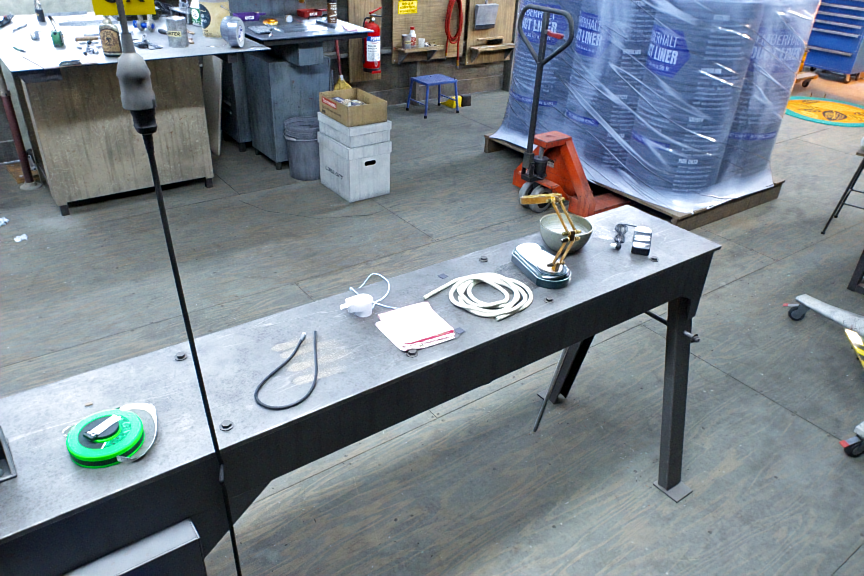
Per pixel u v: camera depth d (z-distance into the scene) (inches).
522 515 84.63
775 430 100.55
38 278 129.87
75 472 43.06
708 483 90.68
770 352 118.38
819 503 88.41
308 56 168.07
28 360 107.66
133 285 129.08
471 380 59.84
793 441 98.61
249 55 178.53
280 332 57.65
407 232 154.50
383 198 171.23
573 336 66.82
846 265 149.21
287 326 58.49
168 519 46.00
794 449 97.15
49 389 49.96
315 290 130.30
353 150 161.26
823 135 237.00
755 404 105.67
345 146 162.07
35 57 119.76
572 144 161.47
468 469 91.07
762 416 103.22
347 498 85.83
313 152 175.56
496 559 78.81
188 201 164.52
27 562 40.84
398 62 234.09
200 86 159.29
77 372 105.55
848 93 295.22
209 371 52.61
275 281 132.65
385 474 89.66
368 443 94.59
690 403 105.22
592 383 108.58
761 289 138.07
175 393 50.16
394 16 225.46
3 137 178.46
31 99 139.95
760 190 173.53
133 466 43.71
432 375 56.22
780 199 182.09
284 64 172.66
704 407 104.51
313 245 146.84
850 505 88.34
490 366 60.62
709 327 124.65
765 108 161.97
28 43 130.41
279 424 47.72
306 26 170.64
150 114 33.77
